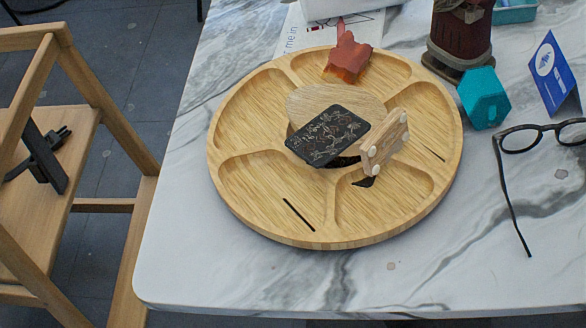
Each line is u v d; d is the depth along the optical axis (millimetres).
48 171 948
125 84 1965
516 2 878
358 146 650
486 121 698
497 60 801
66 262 1500
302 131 677
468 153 698
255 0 953
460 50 742
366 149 629
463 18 708
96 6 2313
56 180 973
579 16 848
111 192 1653
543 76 747
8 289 879
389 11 898
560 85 707
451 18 724
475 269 593
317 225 636
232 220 669
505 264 592
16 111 856
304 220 642
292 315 594
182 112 797
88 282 1452
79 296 1425
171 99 1890
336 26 885
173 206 691
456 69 760
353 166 665
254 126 744
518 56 802
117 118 1166
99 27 2210
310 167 671
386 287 592
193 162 734
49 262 902
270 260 629
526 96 750
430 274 596
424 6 898
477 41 731
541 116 724
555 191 645
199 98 812
